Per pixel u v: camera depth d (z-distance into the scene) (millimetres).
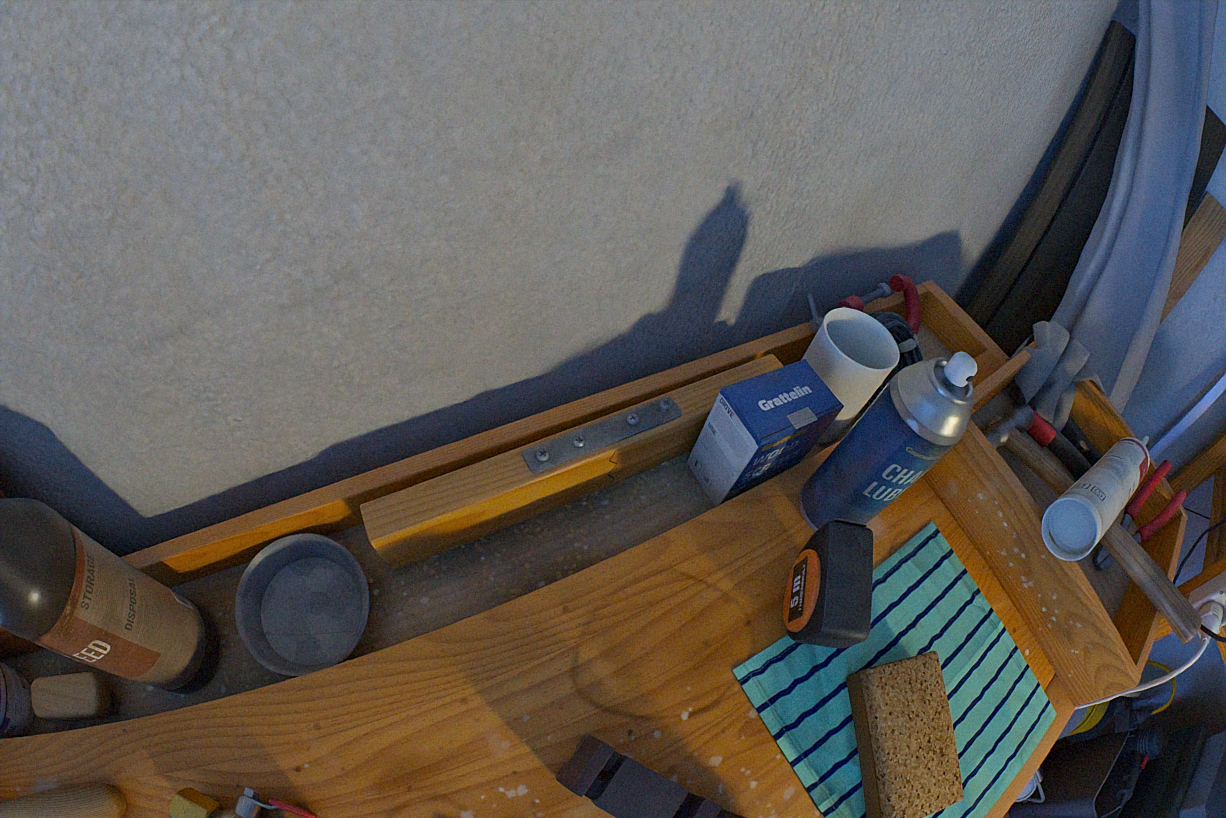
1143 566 249
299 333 261
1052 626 275
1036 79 392
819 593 256
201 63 131
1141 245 421
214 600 295
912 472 262
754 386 347
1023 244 632
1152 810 290
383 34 165
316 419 318
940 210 517
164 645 211
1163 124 329
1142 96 345
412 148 214
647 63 236
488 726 245
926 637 295
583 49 214
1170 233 394
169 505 292
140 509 278
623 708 260
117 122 124
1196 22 208
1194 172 341
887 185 421
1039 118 460
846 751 245
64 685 188
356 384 315
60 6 70
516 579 348
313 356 277
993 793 214
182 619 238
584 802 223
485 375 375
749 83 270
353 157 203
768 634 295
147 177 151
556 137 250
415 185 230
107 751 167
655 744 248
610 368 440
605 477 385
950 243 615
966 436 334
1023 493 296
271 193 195
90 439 215
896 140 372
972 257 707
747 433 330
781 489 365
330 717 231
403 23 166
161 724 196
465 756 232
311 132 183
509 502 339
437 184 236
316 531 335
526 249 299
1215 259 408
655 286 384
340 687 244
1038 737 237
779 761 243
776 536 340
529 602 295
